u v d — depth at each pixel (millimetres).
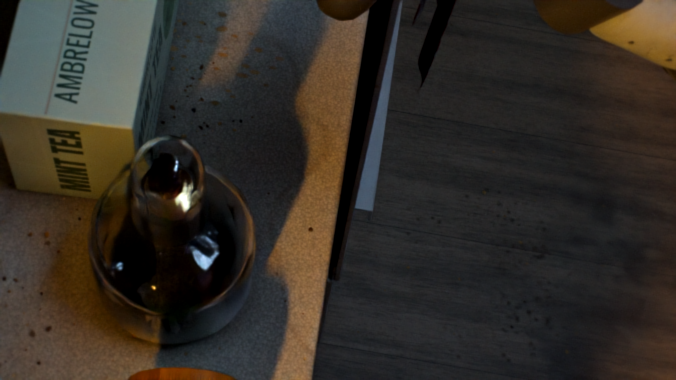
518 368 1578
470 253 1647
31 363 578
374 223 1653
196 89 656
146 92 588
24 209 614
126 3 582
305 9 687
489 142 1730
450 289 1619
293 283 610
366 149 1081
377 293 1606
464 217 1671
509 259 1648
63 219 613
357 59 675
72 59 565
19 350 580
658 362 1602
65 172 594
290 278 611
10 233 607
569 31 426
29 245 605
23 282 596
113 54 568
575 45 1821
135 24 577
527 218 1680
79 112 552
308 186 636
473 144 1725
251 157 640
